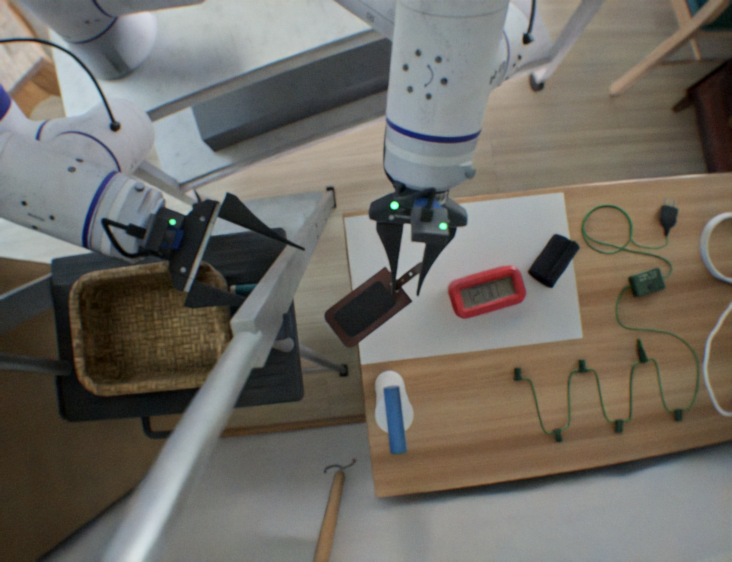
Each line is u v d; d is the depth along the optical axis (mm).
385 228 528
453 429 801
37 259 1545
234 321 363
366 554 657
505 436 799
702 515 605
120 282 635
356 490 910
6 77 1153
